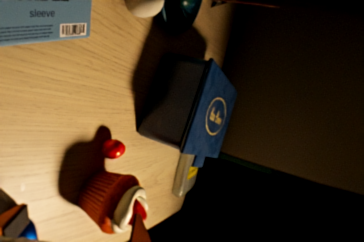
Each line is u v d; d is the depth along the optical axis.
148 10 0.302
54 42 0.255
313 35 0.651
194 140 0.391
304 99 0.639
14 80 0.228
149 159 0.466
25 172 0.256
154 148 0.472
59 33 0.234
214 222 1.610
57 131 0.281
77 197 0.329
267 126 0.670
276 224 1.445
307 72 0.645
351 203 1.280
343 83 0.601
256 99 0.693
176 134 0.377
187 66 0.398
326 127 0.604
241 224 1.535
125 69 0.355
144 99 0.410
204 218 1.643
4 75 0.219
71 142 0.301
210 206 1.640
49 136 0.273
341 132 0.586
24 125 0.245
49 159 0.279
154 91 0.410
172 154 0.544
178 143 0.373
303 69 0.651
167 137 0.382
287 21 0.686
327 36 0.634
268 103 0.678
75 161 0.313
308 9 0.665
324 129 0.606
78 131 0.307
